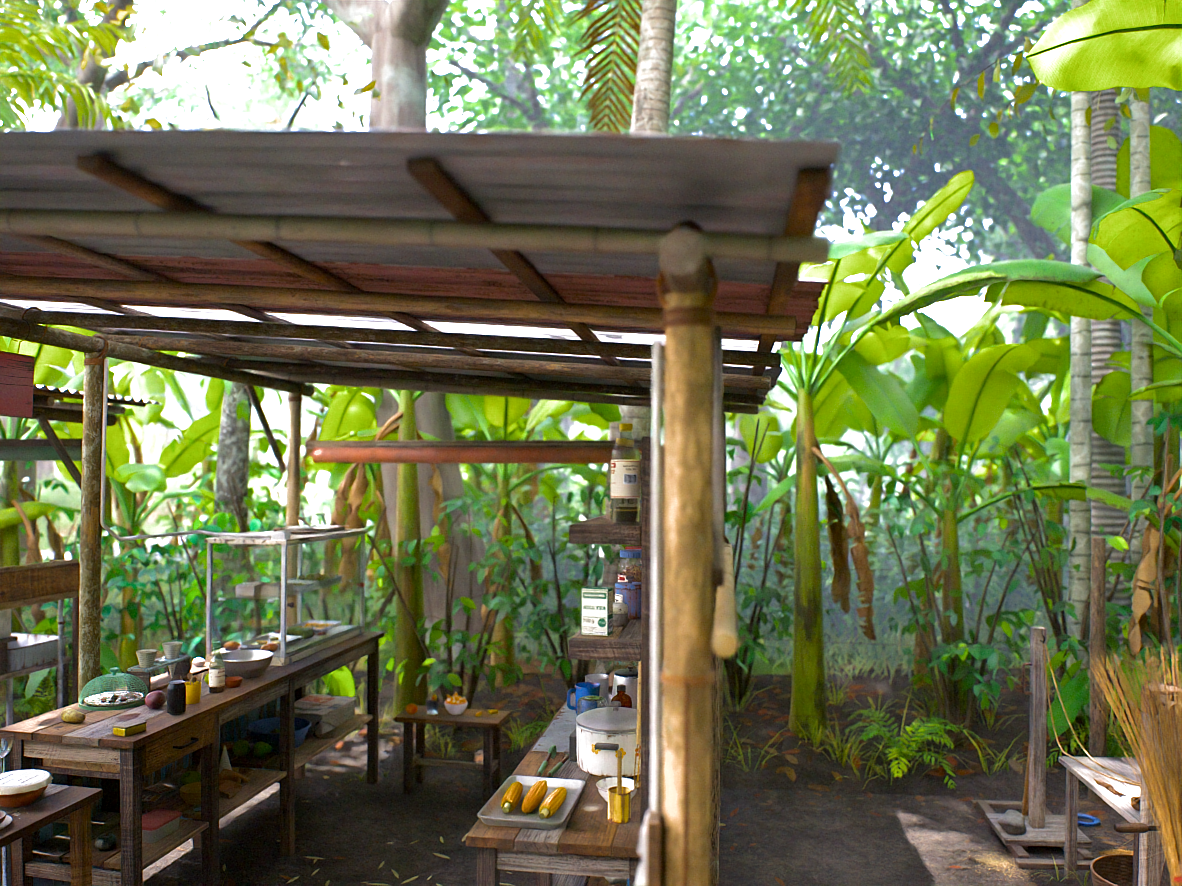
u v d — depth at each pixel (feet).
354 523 18.362
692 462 4.693
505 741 18.362
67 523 72.015
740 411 15.926
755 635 19.809
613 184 4.592
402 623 19.437
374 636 16.184
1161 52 9.138
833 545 19.941
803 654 18.195
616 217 5.138
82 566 11.516
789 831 14.190
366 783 16.356
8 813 8.254
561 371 11.826
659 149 4.050
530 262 6.493
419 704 19.378
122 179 4.864
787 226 4.857
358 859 13.017
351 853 13.225
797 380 18.977
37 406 15.174
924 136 38.519
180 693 10.591
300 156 4.572
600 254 6.121
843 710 19.180
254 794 12.149
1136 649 16.152
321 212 5.629
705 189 4.529
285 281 8.087
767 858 13.158
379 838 13.817
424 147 4.240
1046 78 9.454
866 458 26.068
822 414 25.614
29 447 17.201
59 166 5.062
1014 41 36.024
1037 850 13.246
